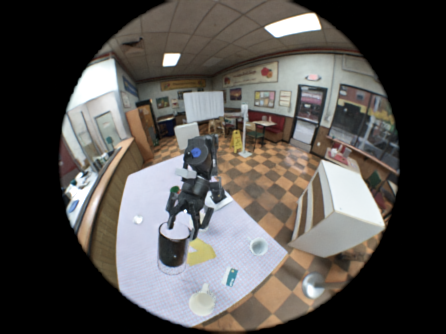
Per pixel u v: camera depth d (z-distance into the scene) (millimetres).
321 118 2124
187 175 190
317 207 703
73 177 919
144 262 270
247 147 3157
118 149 1333
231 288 235
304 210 981
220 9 652
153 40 1084
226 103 5402
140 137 2313
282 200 1487
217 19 911
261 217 1280
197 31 1224
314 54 1368
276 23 878
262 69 2864
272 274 645
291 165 2291
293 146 3235
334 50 902
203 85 5448
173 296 175
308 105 2331
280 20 766
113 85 1171
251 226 493
